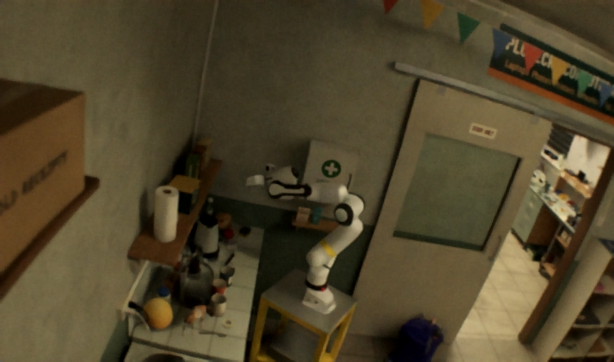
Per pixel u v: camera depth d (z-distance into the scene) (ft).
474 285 10.382
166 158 6.775
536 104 8.580
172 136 6.883
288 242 9.868
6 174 1.319
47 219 1.722
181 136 7.562
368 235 9.836
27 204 1.517
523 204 18.583
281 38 7.985
